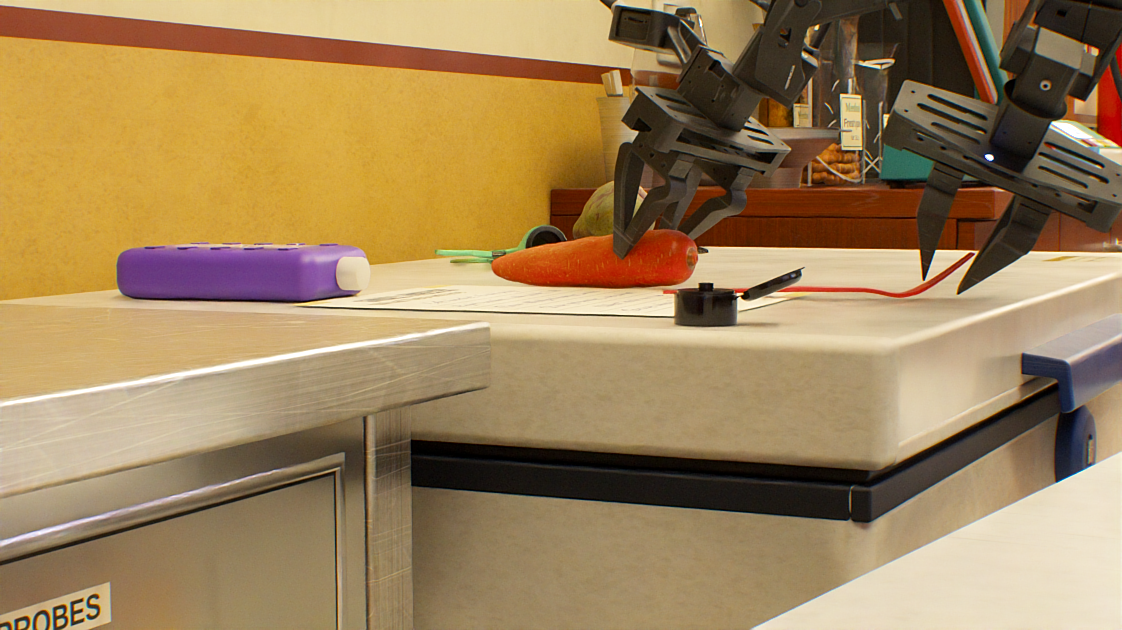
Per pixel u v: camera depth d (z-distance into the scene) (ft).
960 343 3.529
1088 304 4.630
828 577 3.148
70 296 4.307
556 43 7.014
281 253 4.063
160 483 2.578
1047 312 4.208
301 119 5.536
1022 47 3.743
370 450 3.057
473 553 3.437
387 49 5.951
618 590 3.316
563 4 7.056
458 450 3.456
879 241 6.453
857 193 6.473
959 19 6.823
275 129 5.420
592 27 7.287
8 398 2.173
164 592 2.592
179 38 5.014
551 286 4.497
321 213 5.645
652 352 3.251
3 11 4.423
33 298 4.250
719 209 4.383
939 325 3.439
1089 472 3.648
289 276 4.044
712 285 3.462
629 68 7.605
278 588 2.836
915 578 2.733
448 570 3.462
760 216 6.633
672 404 3.242
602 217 6.123
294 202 5.517
